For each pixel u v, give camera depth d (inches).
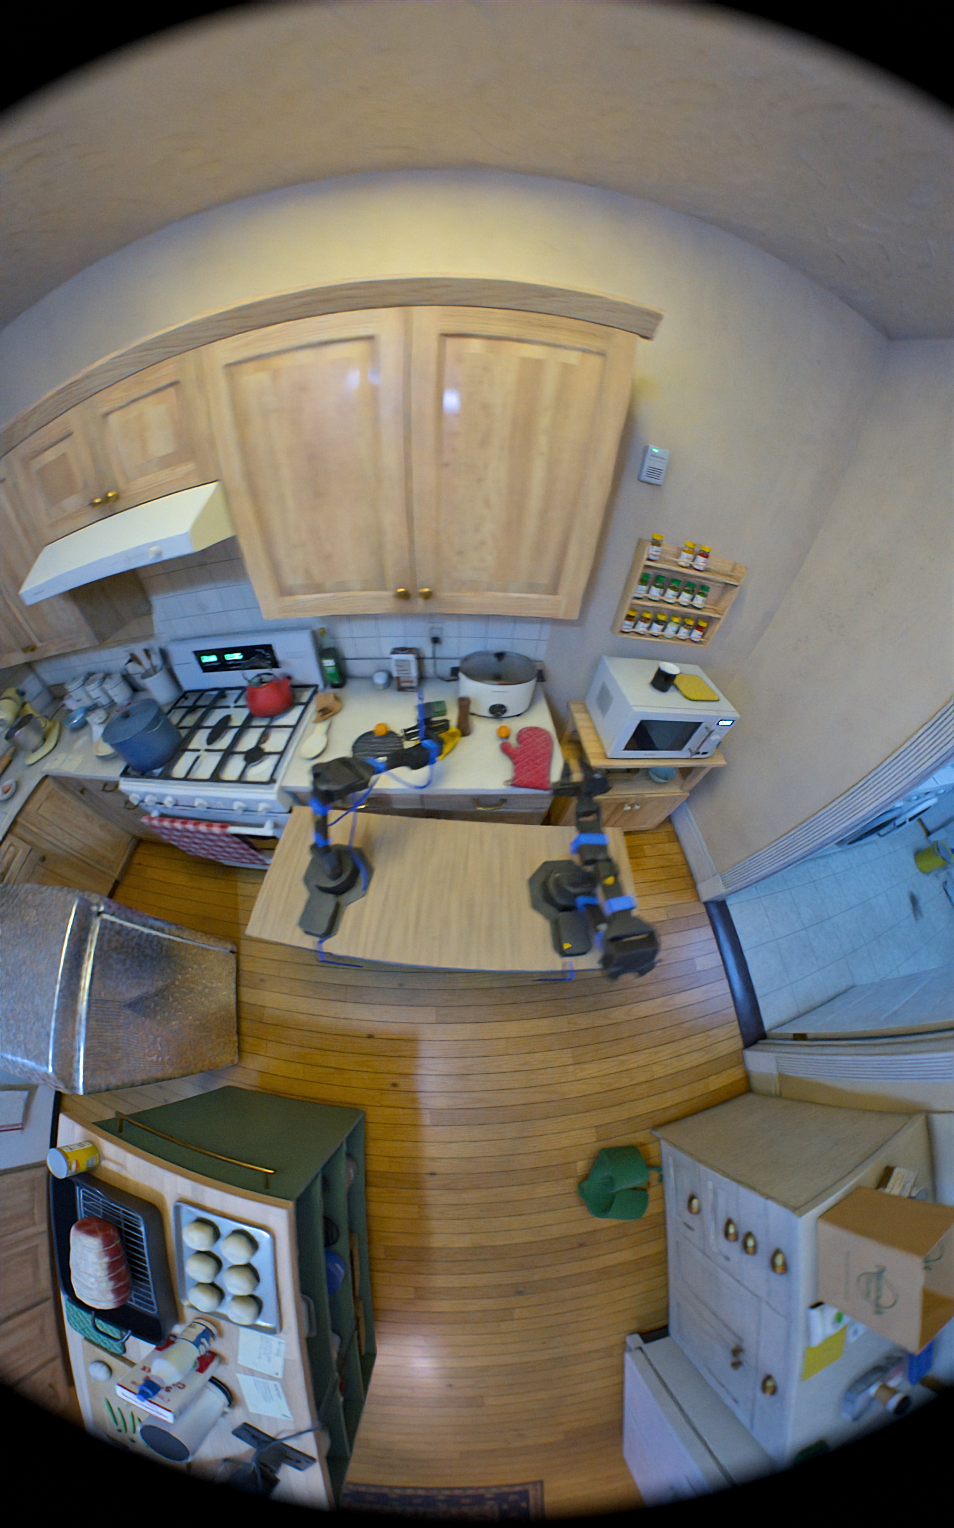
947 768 44.55
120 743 30.11
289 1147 17.65
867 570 25.76
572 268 11.11
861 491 22.15
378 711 47.85
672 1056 39.63
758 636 48.37
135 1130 10.36
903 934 47.07
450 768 40.97
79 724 40.50
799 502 28.87
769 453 24.68
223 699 49.01
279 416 16.46
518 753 41.98
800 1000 42.76
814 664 37.90
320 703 45.12
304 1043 39.71
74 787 40.37
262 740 42.85
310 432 18.10
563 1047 42.53
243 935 51.61
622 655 52.76
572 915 30.69
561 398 17.15
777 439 22.87
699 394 20.96
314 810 25.94
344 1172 18.98
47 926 17.40
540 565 29.36
